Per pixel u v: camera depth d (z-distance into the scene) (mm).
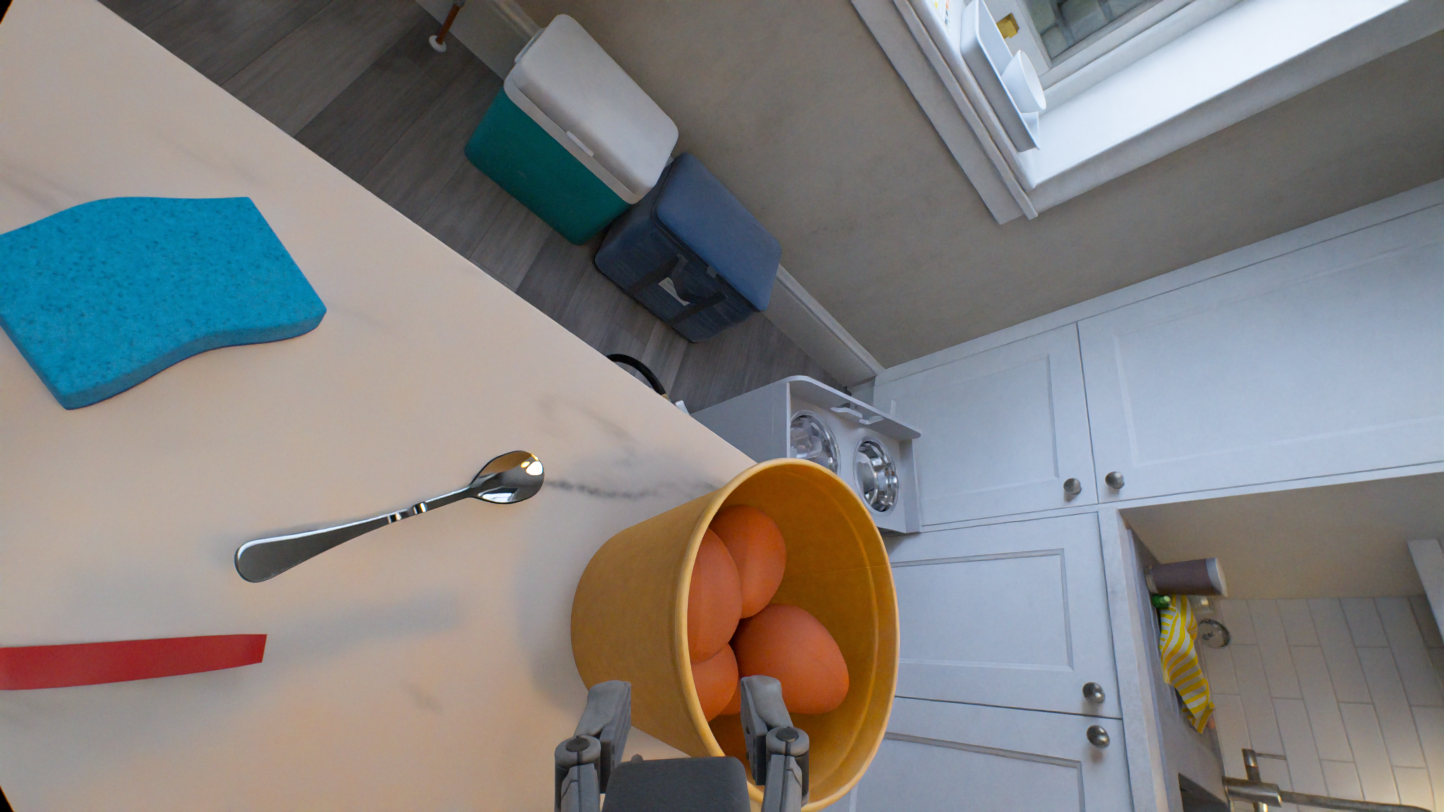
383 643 297
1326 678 1433
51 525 231
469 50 1494
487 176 1439
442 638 317
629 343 1625
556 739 346
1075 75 1495
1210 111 1248
